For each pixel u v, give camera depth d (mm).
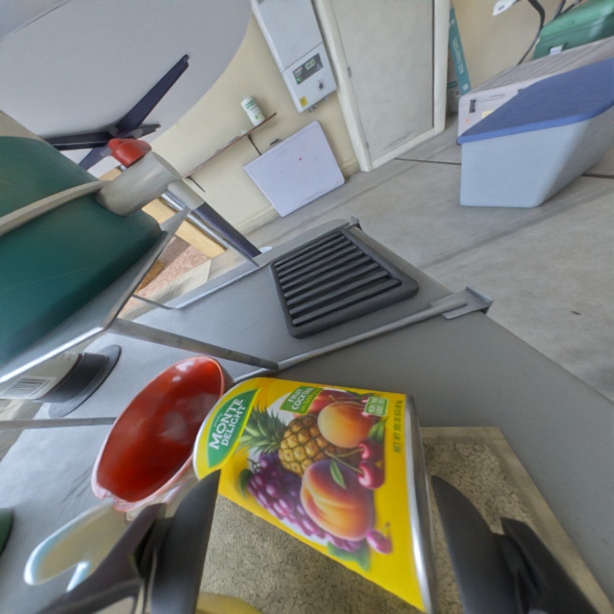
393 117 1868
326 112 1887
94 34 233
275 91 1706
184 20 302
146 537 55
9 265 96
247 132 1707
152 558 54
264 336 237
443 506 57
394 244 1261
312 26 1396
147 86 405
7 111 254
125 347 395
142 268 119
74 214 116
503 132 798
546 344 636
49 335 112
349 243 253
